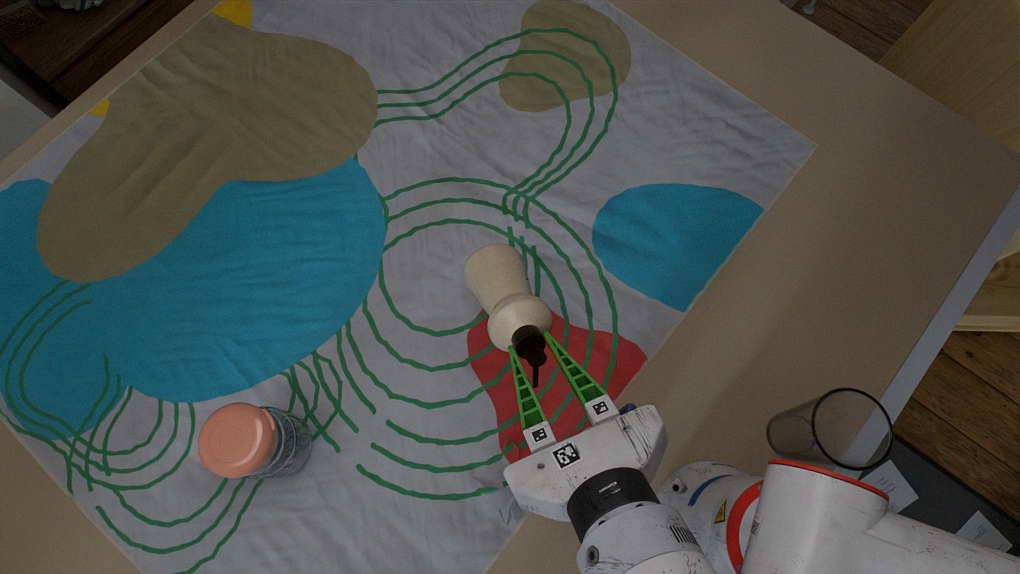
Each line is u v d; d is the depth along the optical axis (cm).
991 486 155.0
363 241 85.3
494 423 77.9
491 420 78.0
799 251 84.7
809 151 89.2
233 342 81.2
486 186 87.7
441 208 86.8
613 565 36.2
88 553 73.6
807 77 93.0
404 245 85.1
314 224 86.1
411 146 89.7
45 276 84.0
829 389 79.0
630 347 80.7
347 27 96.0
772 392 79.0
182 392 79.2
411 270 84.0
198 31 96.0
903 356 80.3
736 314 82.1
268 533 74.1
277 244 85.3
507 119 91.0
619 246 84.9
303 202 87.1
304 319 82.0
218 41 95.4
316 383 79.5
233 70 93.8
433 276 83.8
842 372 79.7
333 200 87.2
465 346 80.9
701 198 87.0
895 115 91.0
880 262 84.1
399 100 92.0
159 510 75.0
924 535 38.5
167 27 96.3
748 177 88.0
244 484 75.8
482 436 77.4
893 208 86.5
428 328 81.6
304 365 80.2
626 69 93.5
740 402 78.6
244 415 62.9
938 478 155.1
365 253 84.8
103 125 91.0
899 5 199.3
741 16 96.4
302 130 90.6
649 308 82.3
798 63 93.8
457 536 74.0
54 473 76.3
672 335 81.2
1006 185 87.5
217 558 73.3
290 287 83.4
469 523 74.4
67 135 90.6
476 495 75.1
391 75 93.3
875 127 90.4
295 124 90.9
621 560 36.0
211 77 93.4
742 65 93.7
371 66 93.8
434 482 75.8
